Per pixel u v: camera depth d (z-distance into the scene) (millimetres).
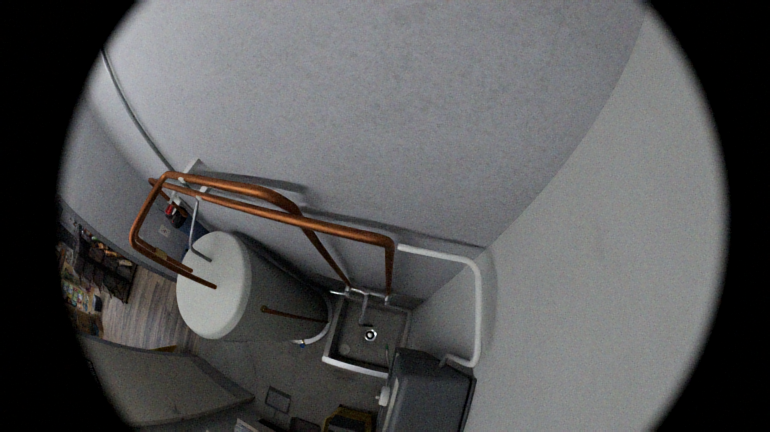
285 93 195
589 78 97
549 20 74
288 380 1350
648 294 56
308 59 156
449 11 100
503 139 195
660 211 56
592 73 91
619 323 75
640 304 61
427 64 148
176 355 970
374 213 396
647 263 64
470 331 379
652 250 61
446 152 234
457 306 519
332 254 707
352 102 199
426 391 261
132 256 640
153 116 217
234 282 626
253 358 1407
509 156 211
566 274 161
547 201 223
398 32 126
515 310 243
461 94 166
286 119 231
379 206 370
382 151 256
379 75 167
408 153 250
